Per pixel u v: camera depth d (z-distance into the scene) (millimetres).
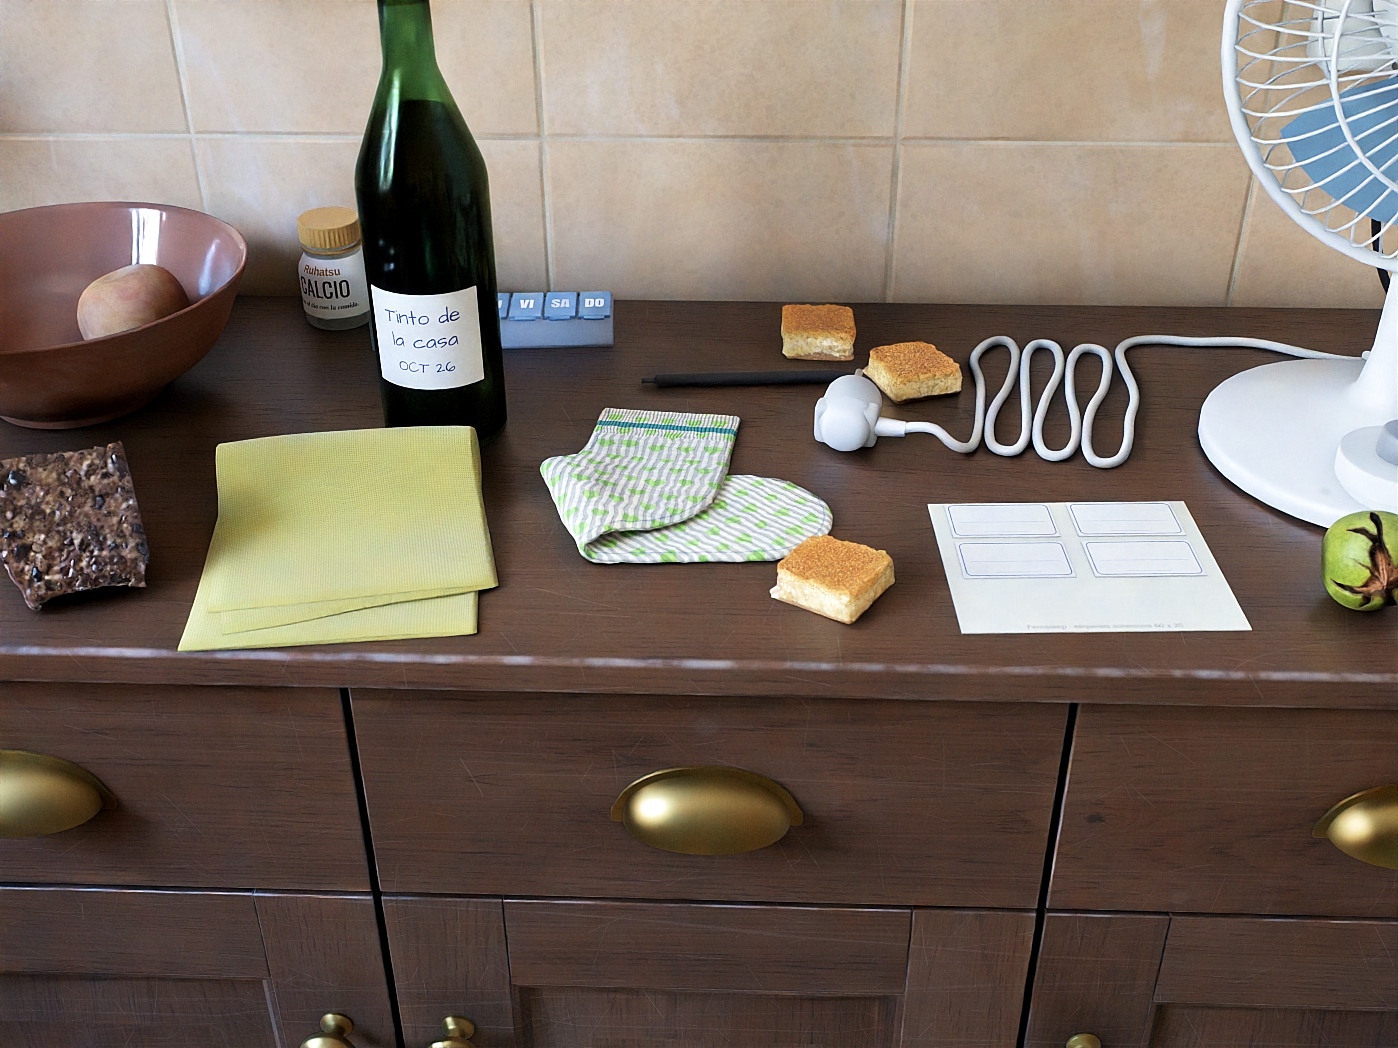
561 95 1075
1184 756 806
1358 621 794
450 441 889
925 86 1062
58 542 795
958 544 854
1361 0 981
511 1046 948
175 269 1066
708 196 1110
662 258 1137
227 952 914
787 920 881
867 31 1044
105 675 786
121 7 1055
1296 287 1130
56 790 831
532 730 814
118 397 936
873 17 1039
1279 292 1132
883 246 1125
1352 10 984
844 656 771
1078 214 1107
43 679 789
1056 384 1010
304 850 867
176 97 1087
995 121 1073
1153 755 806
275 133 1098
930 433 965
